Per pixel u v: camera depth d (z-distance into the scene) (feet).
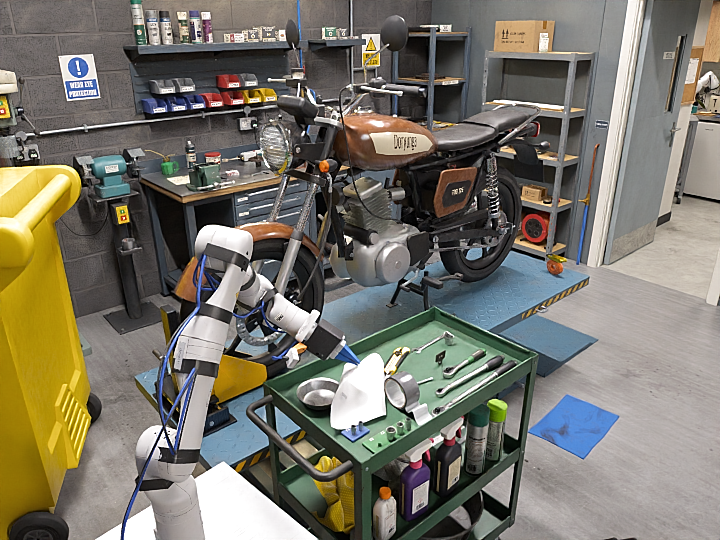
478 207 8.920
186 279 5.900
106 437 8.790
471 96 16.345
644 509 7.322
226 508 4.320
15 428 6.109
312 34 14.244
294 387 5.296
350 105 6.167
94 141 11.644
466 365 5.602
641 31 12.635
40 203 6.219
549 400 9.537
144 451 3.433
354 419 4.787
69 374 7.977
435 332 6.218
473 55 15.908
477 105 16.270
